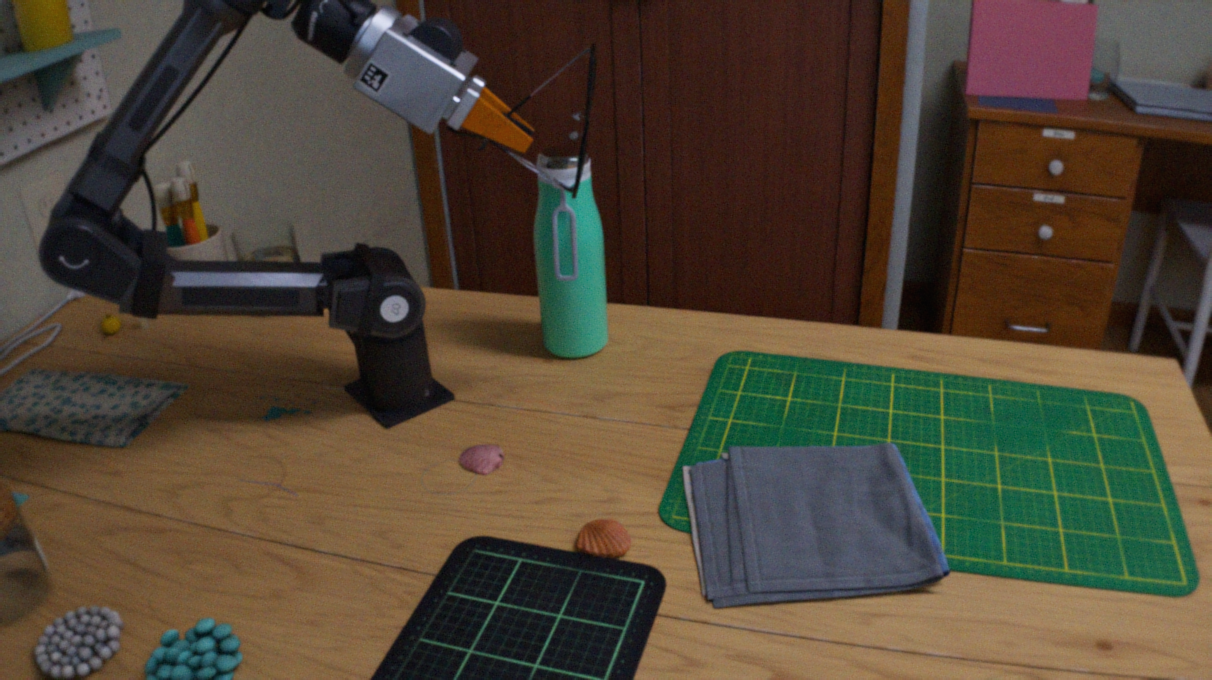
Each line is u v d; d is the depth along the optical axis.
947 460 0.800
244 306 0.800
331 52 0.731
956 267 2.110
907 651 0.619
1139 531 0.697
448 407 0.922
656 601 0.674
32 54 0.999
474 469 0.824
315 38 0.722
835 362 0.956
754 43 1.878
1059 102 1.931
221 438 0.891
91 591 0.701
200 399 0.957
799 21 1.828
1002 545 0.700
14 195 1.114
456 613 0.672
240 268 0.802
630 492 0.792
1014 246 2.024
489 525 0.762
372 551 0.739
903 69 1.781
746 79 1.922
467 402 0.931
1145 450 0.790
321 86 1.804
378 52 0.704
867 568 0.676
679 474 0.806
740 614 0.661
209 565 0.728
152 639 0.655
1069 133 1.858
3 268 1.112
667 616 0.665
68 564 0.730
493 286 2.372
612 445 0.853
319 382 0.977
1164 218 2.179
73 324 1.138
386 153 2.096
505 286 2.361
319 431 0.895
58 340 1.100
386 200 2.123
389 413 0.907
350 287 0.817
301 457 0.857
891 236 1.969
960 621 0.637
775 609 0.663
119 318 1.144
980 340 0.985
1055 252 2.000
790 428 0.857
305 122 1.768
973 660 0.607
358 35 0.727
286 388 0.969
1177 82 2.148
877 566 0.677
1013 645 0.612
